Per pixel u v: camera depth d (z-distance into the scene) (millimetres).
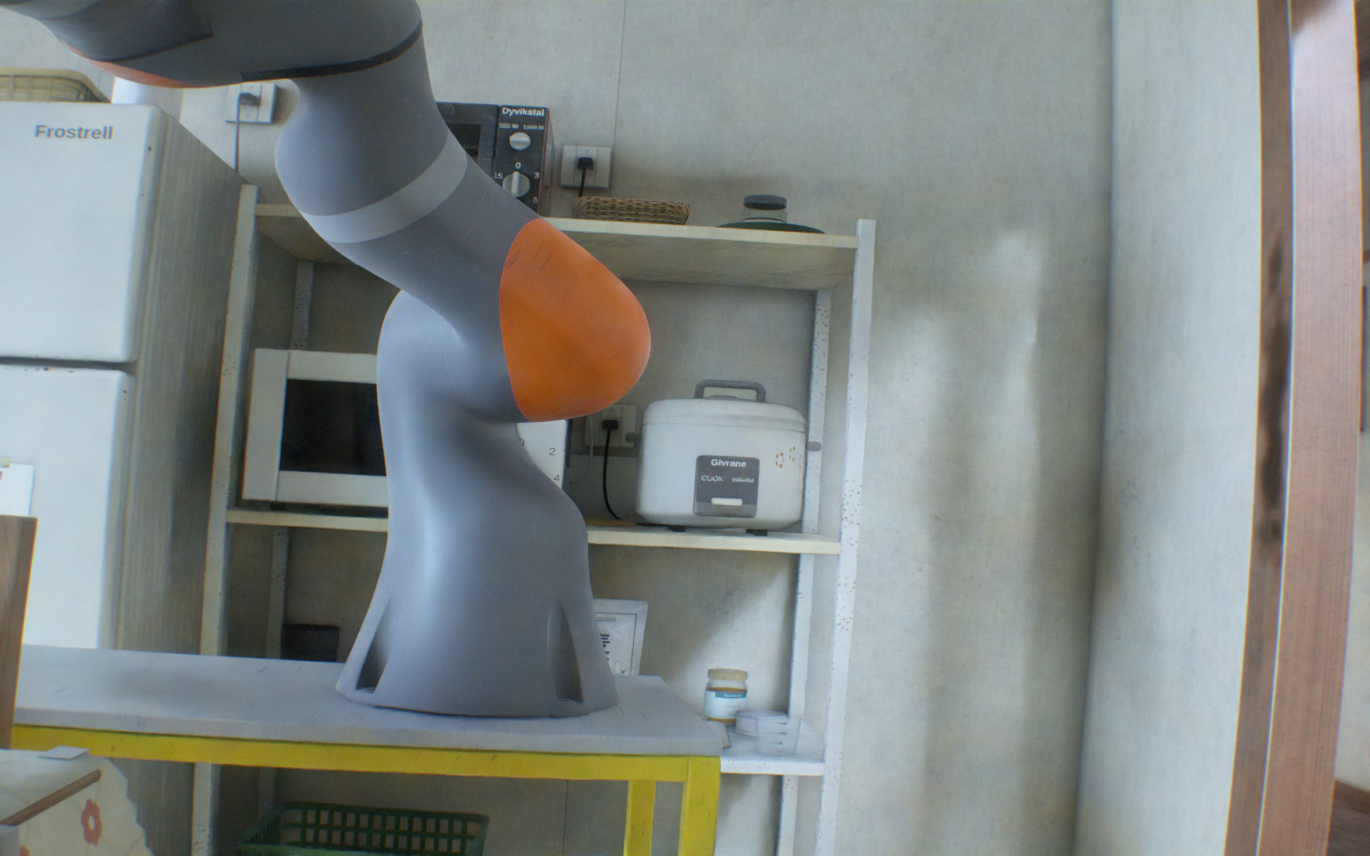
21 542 846
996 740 2419
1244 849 1743
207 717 1019
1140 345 2308
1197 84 2106
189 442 2033
